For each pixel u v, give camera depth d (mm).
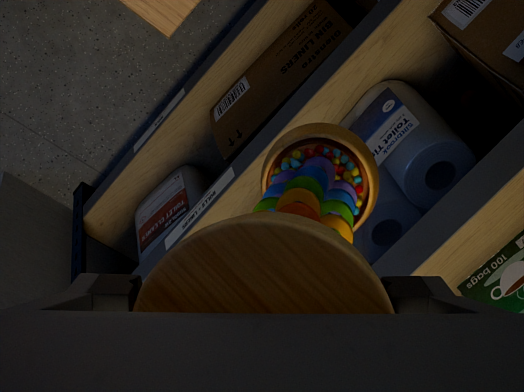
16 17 1380
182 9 592
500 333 107
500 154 668
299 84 1203
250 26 1345
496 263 685
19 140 1524
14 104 1477
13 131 1510
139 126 1571
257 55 1381
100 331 106
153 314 115
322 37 1233
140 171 1463
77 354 98
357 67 995
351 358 98
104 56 1465
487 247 685
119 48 1463
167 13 591
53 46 1429
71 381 90
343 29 1194
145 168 1462
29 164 1561
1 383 89
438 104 1059
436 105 1059
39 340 102
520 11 825
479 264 696
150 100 1543
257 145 1054
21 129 1511
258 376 93
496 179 656
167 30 599
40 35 1410
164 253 1107
